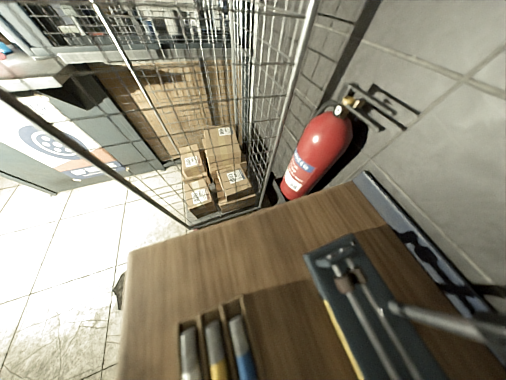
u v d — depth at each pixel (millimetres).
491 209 205
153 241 1082
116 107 865
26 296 825
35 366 681
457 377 206
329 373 200
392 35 260
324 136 341
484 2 168
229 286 251
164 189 1343
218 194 967
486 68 180
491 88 180
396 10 245
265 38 697
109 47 629
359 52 323
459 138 218
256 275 265
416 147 272
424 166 268
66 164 1045
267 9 615
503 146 183
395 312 223
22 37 522
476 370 211
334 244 287
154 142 1222
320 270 258
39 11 503
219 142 965
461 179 227
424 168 269
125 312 217
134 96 891
